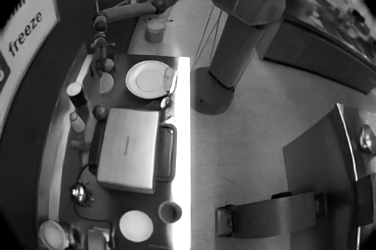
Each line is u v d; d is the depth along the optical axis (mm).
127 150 665
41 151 608
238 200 1666
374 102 3159
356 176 930
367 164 1002
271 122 2133
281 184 1800
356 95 2959
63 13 611
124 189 678
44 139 634
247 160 1866
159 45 2403
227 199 1656
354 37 2412
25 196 454
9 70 350
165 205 682
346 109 1210
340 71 2577
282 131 2105
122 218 612
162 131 859
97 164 626
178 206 636
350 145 1041
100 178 600
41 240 458
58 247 442
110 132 683
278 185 1791
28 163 509
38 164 585
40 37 485
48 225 455
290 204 967
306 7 2183
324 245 1033
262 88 2355
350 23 2209
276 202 995
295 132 2136
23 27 358
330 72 2644
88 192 654
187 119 907
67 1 603
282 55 2459
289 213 942
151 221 675
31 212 471
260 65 2565
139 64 986
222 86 1995
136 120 724
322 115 2382
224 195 1670
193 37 2592
